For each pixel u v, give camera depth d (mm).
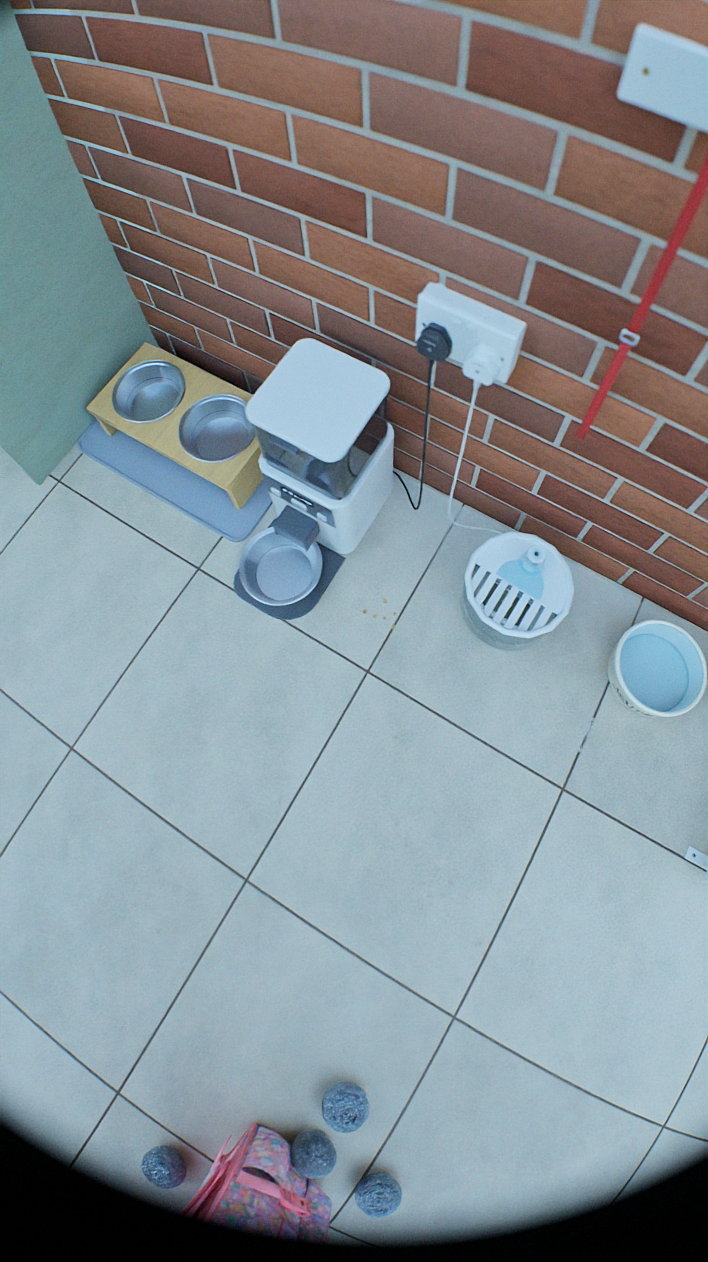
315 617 1114
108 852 955
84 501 1218
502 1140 782
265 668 1077
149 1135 782
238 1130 791
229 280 1000
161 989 873
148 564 1160
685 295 585
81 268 1067
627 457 834
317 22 539
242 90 656
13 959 884
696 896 916
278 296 967
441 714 1042
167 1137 782
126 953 894
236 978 882
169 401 1241
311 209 767
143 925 911
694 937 891
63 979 875
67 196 960
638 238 567
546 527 1107
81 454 1265
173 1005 864
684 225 487
